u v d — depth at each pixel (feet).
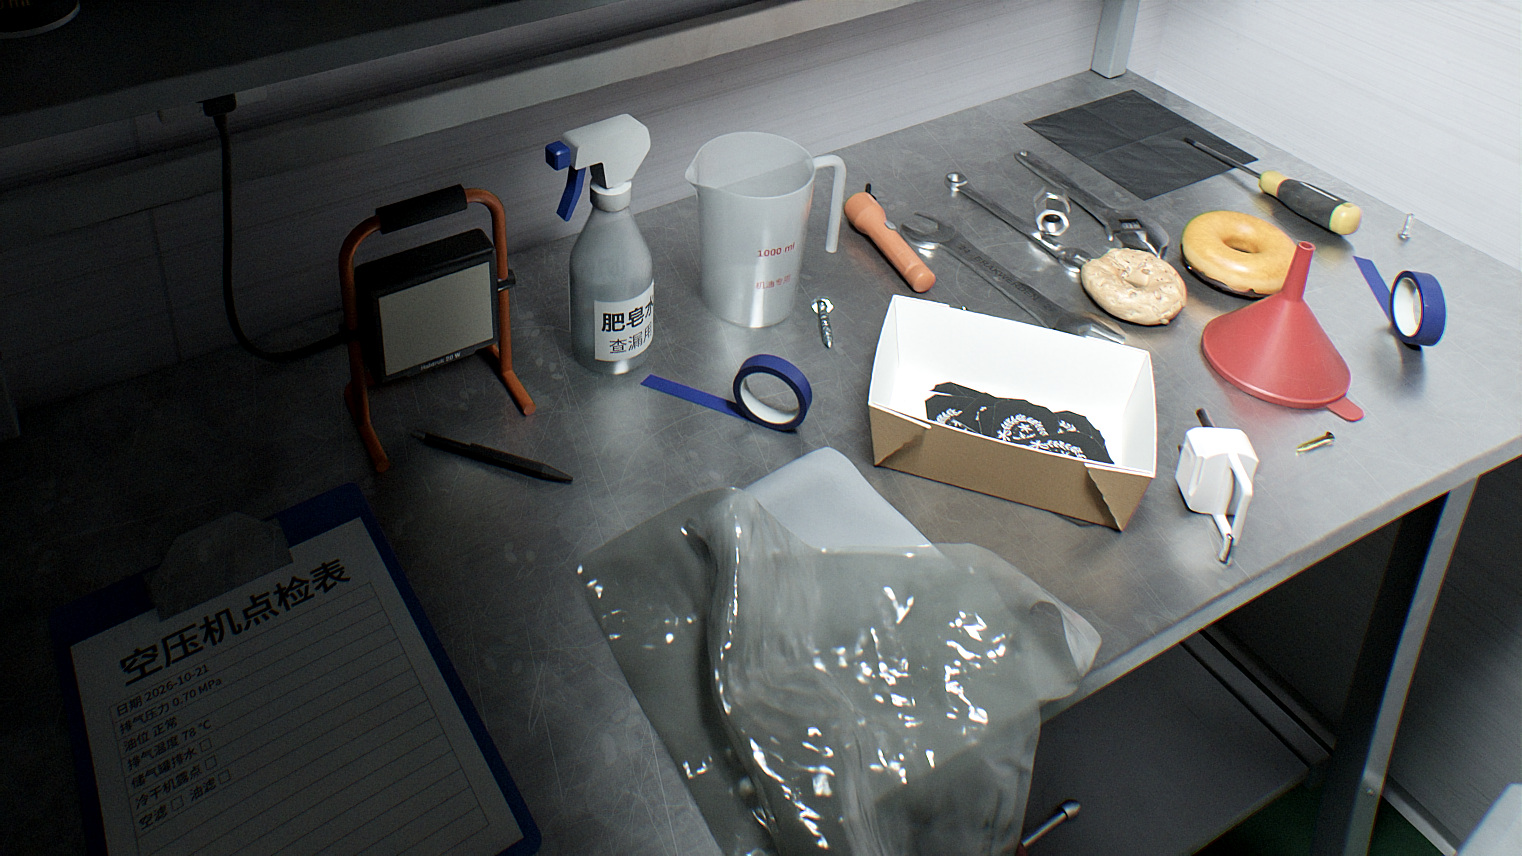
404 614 2.870
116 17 2.603
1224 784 4.668
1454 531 4.129
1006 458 3.081
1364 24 4.611
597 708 2.675
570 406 3.474
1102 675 2.774
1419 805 5.229
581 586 2.949
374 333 3.219
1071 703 2.753
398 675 2.733
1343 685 5.357
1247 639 5.735
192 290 3.625
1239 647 5.769
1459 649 4.884
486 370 3.606
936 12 4.685
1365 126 4.691
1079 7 5.076
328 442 3.364
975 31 4.832
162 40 2.507
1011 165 4.556
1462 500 4.060
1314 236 4.159
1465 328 3.757
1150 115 4.861
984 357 3.502
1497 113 4.277
